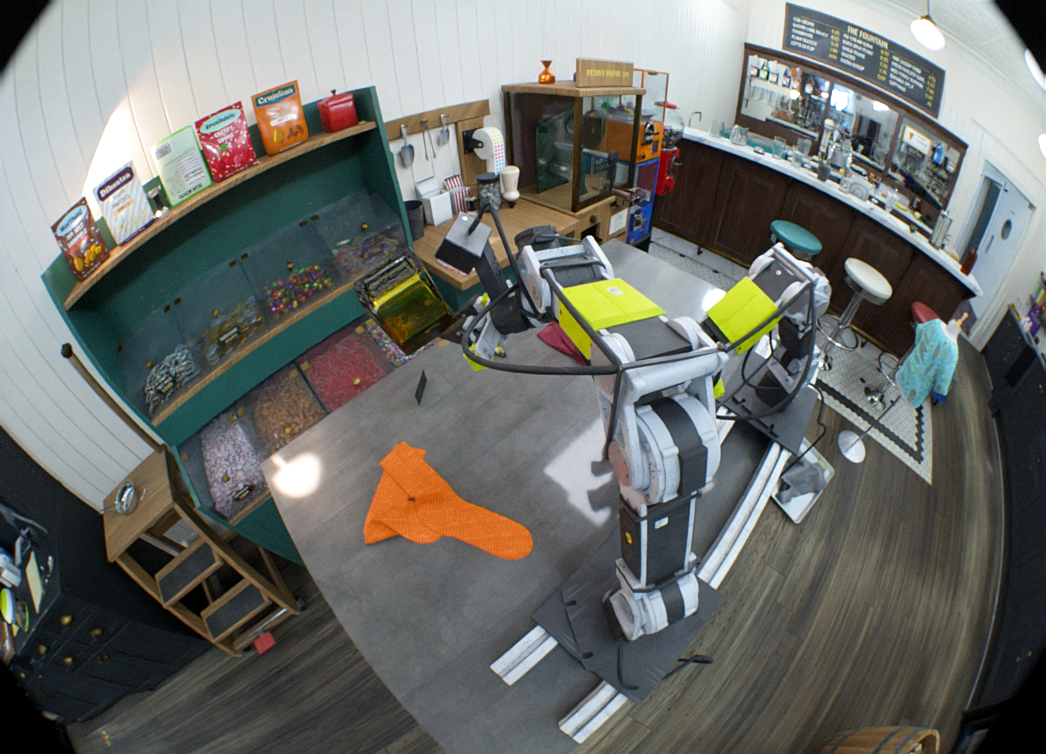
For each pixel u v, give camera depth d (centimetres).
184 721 55.2
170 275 72.2
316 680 92.4
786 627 98.3
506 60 115.7
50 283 31.1
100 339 53.0
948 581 76.8
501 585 49.5
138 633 53.8
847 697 64.0
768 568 118.0
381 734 80.3
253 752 58.8
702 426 24.0
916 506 115.9
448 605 47.3
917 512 113.3
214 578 114.8
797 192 179.5
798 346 47.5
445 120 114.6
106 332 57.6
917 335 106.8
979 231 212.2
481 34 100.8
